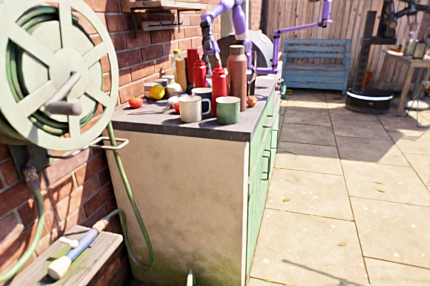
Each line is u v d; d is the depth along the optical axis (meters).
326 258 1.532
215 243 1.157
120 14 1.167
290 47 4.988
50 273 0.802
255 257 1.554
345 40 4.692
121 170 0.954
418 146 2.802
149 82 1.442
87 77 0.717
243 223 1.073
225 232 1.115
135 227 1.260
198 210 1.108
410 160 2.535
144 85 1.291
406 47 3.560
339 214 1.871
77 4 0.664
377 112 3.671
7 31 0.514
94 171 1.103
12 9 0.519
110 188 1.211
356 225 1.767
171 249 1.251
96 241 0.934
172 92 1.282
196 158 1.007
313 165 2.494
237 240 1.115
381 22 3.453
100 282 1.195
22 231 0.827
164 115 1.079
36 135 0.593
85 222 1.084
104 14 1.074
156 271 1.350
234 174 0.989
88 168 1.068
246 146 0.959
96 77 0.760
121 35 1.182
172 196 1.117
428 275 1.416
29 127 0.575
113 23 1.123
